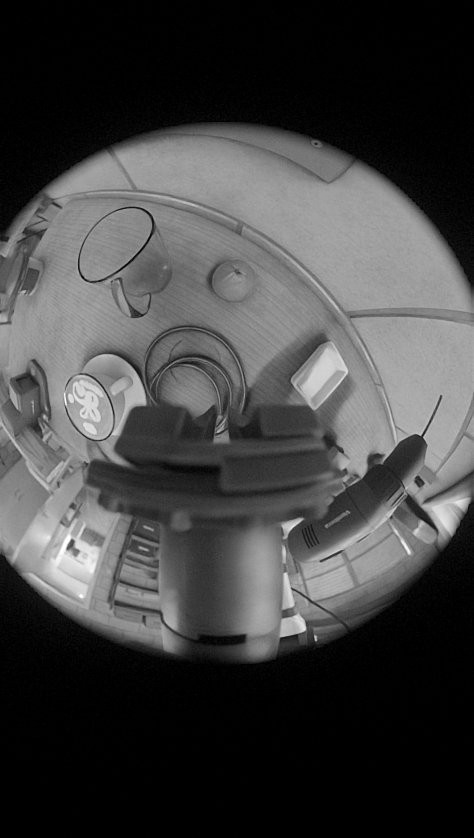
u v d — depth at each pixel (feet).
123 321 0.630
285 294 0.618
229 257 0.547
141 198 0.322
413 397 0.453
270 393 0.800
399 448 0.247
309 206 0.178
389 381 0.628
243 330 0.682
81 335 0.625
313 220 0.226
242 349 0.714
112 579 2.184
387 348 0.467
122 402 0.625
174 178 0.183
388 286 0.229
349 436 0.969
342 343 0.706
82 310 0.572
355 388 0.815
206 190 0.254
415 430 0.564
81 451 0.932
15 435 0.417
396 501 0.169
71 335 0.614
